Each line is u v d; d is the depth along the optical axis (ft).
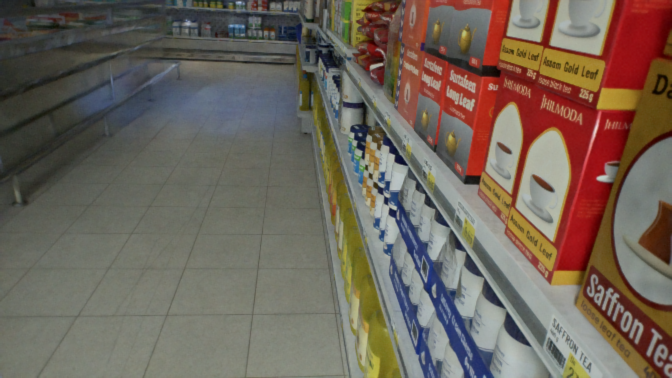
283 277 6.210
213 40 23.581
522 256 1.418
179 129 12.324
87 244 6.705
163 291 5.779
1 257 6.272
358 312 4.046
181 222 7.490
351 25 5.783
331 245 5.962
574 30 1.162
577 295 1.241
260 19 24.083
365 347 3.835
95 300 5.541
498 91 1.677
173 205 8.051
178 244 6.848
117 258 6.409
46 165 9.433
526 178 1.405
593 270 1.119
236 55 23.892
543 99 1.321
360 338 3.915
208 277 6.112
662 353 0.908
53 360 4.635
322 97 9.185
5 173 7.290
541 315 1.221
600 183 1.158
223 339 5.049
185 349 4.878
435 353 2.342
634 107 1.084
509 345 1.572
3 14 7.758
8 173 7.336
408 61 2.863
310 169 10.081
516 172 1.528
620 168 1.035
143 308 5.455
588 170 1.142
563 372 1.118
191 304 5.573
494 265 1.501
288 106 15.522
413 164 2.484
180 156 10.381
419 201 2.705
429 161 2.205
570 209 1.188
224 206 8.129
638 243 0.973
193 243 6.899
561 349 1.128
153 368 4.612
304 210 8.161
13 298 5.490
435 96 2.305
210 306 5.559
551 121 1.279
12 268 6.051
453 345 2.019
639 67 1.046
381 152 3.635
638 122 0.984
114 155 10.201
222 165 10.003
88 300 5.534
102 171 9.305
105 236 6.943
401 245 3.070
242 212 7.950
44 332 4.994
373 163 4.125
